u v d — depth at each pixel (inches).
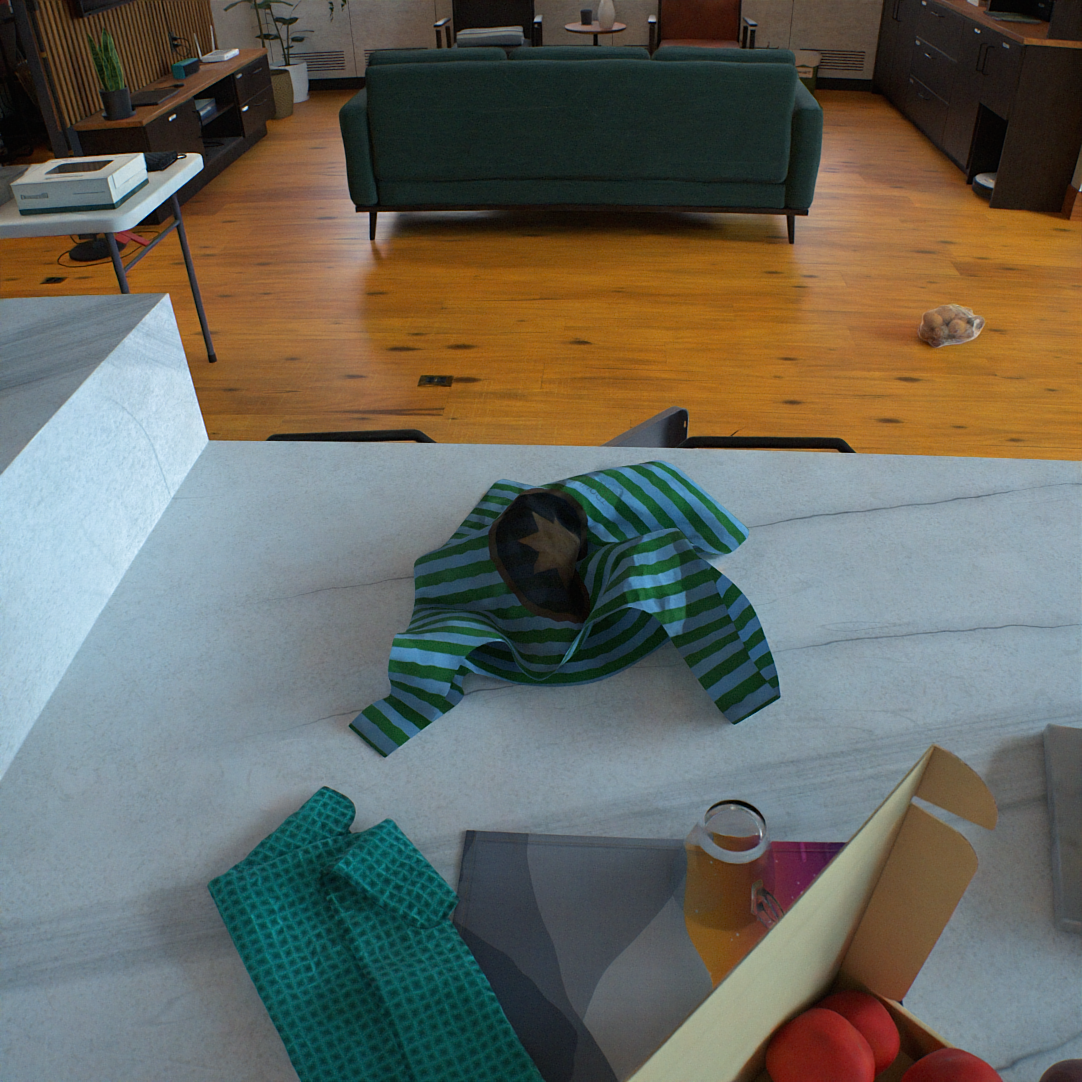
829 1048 19.19
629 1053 23.05
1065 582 37.37
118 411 38.20
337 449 46.51
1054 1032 22.85
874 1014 21.30
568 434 108.93
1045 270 148.72
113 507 38.07
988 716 31.84
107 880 27.26
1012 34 157.77
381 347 127.94
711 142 144.71
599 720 32.35
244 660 34.91
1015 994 23.78
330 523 41.65
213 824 29.00
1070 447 105.30
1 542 30.41
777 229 162.66
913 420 110.37
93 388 36.11
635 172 148.65
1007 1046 22.66
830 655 34.53
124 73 175.90
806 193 148.66
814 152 144.31
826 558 39.02
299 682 33.99
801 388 116.76
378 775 30.59
